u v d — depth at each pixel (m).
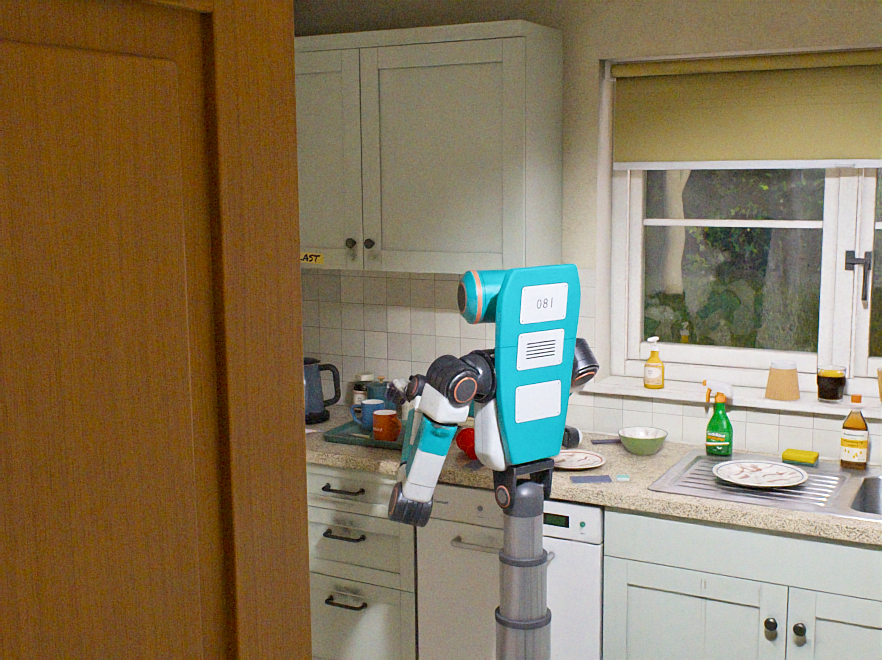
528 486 2.684
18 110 0.643
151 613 0.773
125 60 0.721
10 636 0.659
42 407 0.672
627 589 3.061
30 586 0.671
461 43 3.382
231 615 0.862
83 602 0.712
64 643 0.699
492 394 2.593
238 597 0.859
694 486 3.072
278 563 0.907
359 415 3.976
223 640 0.863
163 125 0.757
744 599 2.898
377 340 4.043
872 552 2.726
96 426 0.714
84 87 0.689
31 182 0.654
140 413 0.752
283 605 0.917
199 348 0.816
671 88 3.474
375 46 3.531
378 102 3.549
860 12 3.128
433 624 3.378
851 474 3.156
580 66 3.543
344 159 3.640
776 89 3.322
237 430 0.846
